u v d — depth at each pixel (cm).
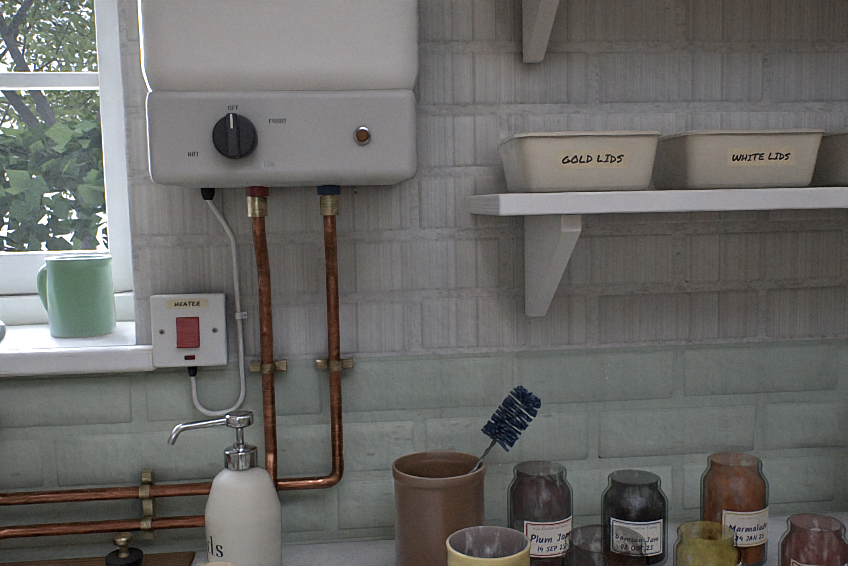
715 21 105.7
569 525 95.2
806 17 106.8
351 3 80.0
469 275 105.7
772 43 107.1
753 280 109.8
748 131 88.5
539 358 107.7
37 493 100.0
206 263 102.3
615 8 104.3
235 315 101.9
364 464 106.7
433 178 104.2
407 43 81.7
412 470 100.5
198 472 104.6
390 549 104.3
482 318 106.4
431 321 105.8
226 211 102.2
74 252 123.9
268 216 102.4
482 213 95.0
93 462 103.1
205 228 101.8
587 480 110.0
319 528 106.9
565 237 89.0
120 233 124.2
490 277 106.0
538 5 94.5
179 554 103.9
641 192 86.3
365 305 104.7
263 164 81.1
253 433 104.8
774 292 110.0
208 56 79.2
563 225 87.8
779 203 87.9
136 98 99.5
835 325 111.4
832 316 111.3
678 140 92.0
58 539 103.7
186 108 79.8
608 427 109.5
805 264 110.1
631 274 107.9
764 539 96.8
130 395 103.0
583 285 107.6
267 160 81.1
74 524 100.7
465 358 106.9
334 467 103.1
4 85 121.3
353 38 80.4
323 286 104.2
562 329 107.6
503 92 103.9
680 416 110.4
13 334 112.6
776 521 110.8
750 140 89.0
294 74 80.4
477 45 103.3
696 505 111.8
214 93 80.1
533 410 96.3
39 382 101.6
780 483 112.8
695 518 112.2
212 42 79.1
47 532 100.2
